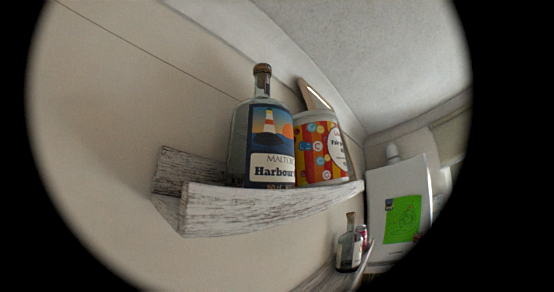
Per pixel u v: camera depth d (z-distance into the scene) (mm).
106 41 153
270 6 330
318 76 509
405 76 456
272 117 182
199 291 90
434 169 525
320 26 359
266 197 106
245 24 353
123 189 114
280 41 402
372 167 971
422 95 545
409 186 498
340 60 448
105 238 70
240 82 318
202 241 141
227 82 292
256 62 376
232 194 89
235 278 129
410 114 737
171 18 252
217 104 256
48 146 66
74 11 115
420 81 460
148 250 94
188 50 255
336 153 212
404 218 415
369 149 1063
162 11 241
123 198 110
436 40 272
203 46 284
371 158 1014
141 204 120
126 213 103
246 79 335
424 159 490
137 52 186
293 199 126
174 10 260
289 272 185
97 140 115
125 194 113
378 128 935
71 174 77
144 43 198
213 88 263
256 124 176
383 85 524
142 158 146
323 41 398
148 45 202
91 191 87
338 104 647
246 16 343
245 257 161
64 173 71
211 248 142
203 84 252
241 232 79
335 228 365
